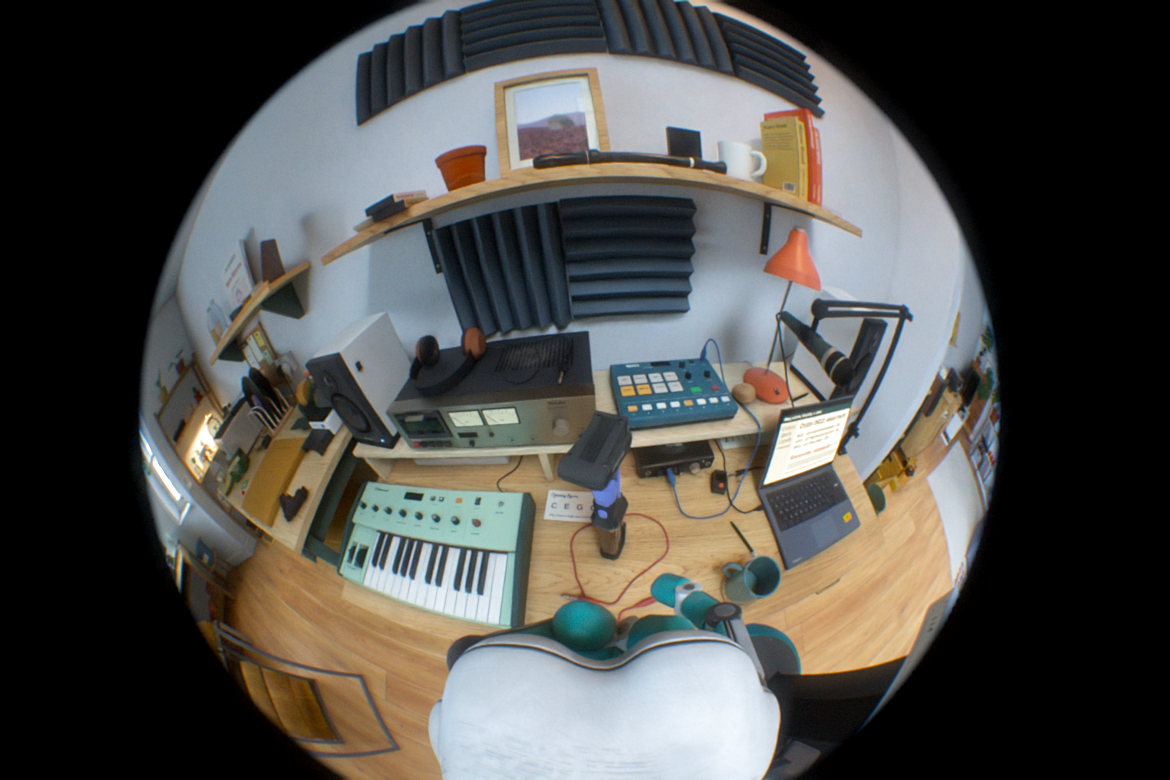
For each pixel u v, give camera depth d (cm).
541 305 62.0
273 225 32.3
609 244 52.1
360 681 55.0
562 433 47.7
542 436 51.2
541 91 25.3
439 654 80.0
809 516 43.8
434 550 46.9
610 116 32.5
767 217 43.4
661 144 36.3
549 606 43.1
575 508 58.5
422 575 43.5
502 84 23.1
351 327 50.6
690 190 43.4
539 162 29.4
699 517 52.2
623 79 24.7
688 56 14.6
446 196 30.7
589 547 51.6
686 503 55.6
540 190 45.5
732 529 48.8
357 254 49.8
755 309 62.7
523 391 46.8
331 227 42.0
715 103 25.1
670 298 61.4
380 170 35.4
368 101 17.8
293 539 36.0
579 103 26.9
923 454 86.5
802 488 49.3
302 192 30.2
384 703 50.5
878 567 60.3
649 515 55.1
